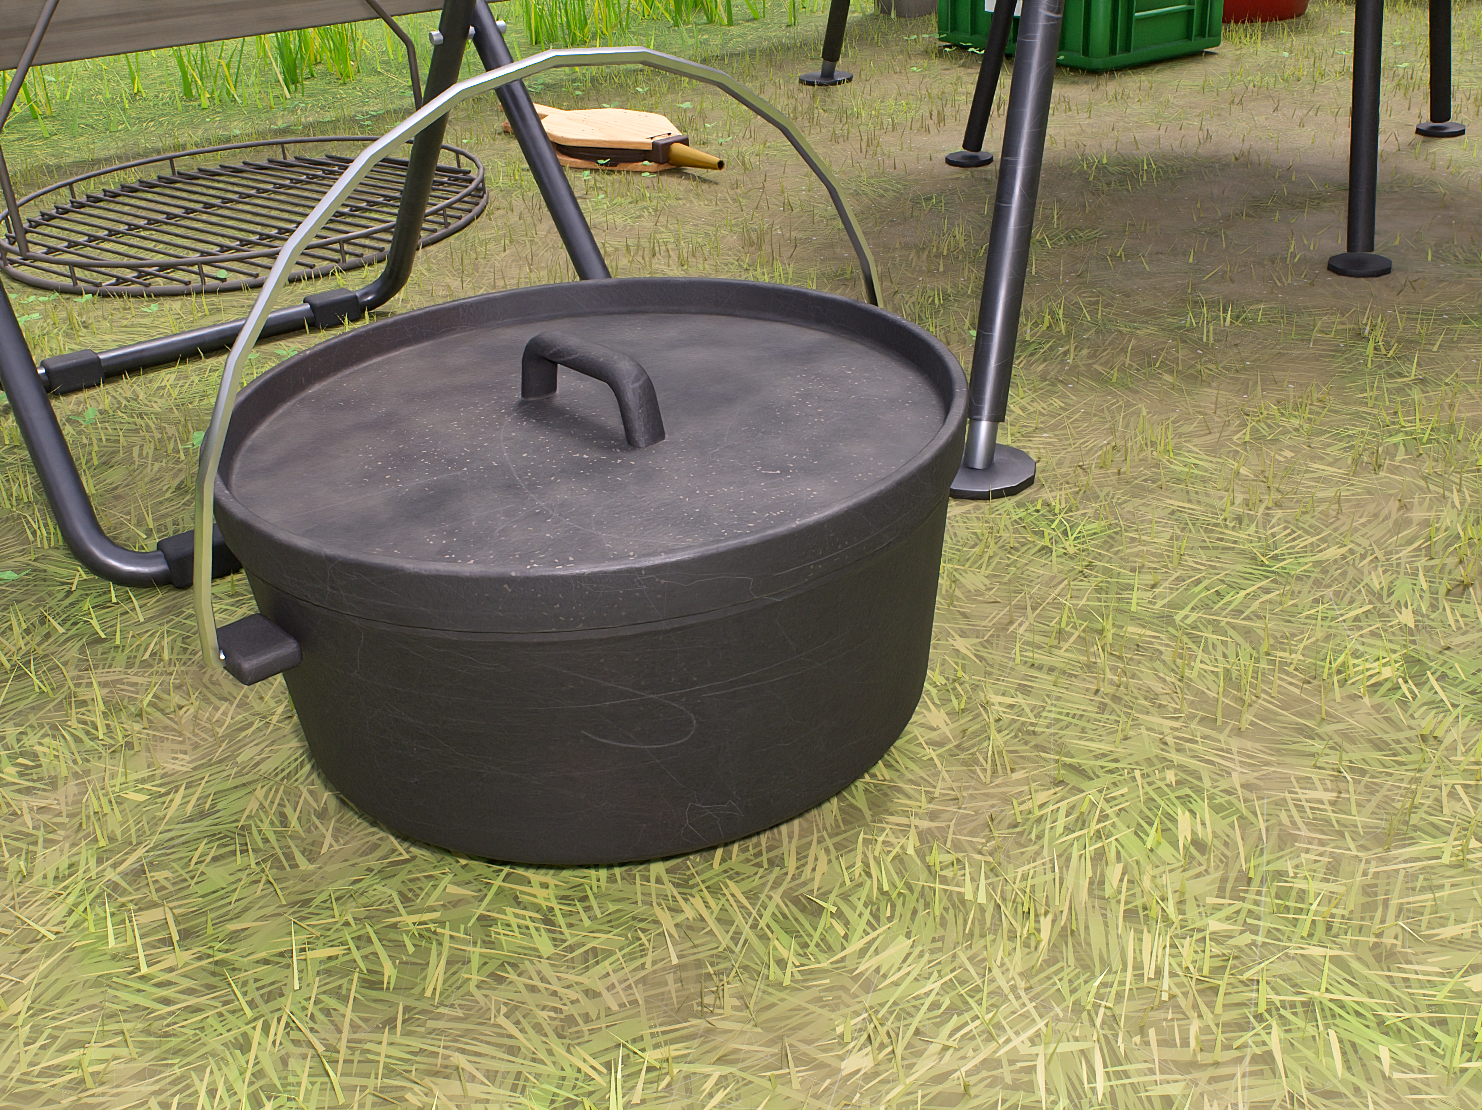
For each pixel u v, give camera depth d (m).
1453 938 0.498
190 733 0.648
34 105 1.900
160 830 0.589
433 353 0.653
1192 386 0.921
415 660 0.476
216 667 0.498
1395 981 0.483
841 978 0.498
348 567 0.460
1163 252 1.156
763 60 1.954
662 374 0.606
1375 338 0.974
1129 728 0.612
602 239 1.274
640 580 0.449
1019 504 0.795
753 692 0.490
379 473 0.540
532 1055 0.476
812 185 1.390
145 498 0.864
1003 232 0.799
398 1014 0.495
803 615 0.485
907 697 0.561
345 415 0.593
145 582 0.755
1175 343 0.986
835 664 0.506
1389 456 0.820
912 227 1.253
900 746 0.610
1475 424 0.850
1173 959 0.497
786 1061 0.468
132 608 0.750
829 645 0.499
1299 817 0.557
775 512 0.498
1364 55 1.052
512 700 0.476
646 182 1.434
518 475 0.529
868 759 0.547
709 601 0.460
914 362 0.607
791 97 1.740
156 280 1.243
